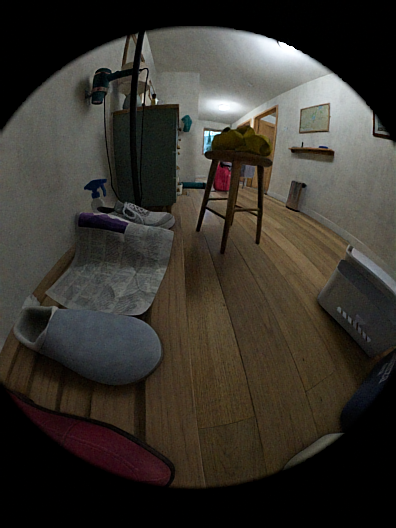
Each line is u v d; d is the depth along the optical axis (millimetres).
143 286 258
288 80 685
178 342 175
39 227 253
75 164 366
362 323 261
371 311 179
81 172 420
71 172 357
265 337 317
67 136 261
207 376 243
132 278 273
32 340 104
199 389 217
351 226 896
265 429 121
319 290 445
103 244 293
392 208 349
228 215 553
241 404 182
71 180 370
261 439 102
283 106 1259
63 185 332
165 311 217
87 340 108
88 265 289
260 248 700
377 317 155
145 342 131
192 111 1515
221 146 459
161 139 634
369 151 386
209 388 219
